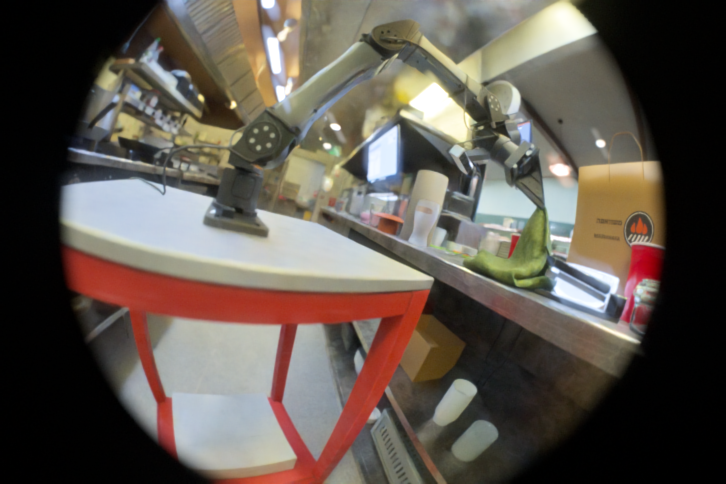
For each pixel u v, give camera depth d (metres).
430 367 0.470
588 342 0.105
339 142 3.414
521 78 1.566
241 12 0.997
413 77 1.293
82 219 0.052
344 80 0.264
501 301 0.240
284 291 0.146
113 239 0.065
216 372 0.689
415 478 0.239
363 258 0.271
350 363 0.937
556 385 0.395
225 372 0.720
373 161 1.863
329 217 2.188
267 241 0.202
